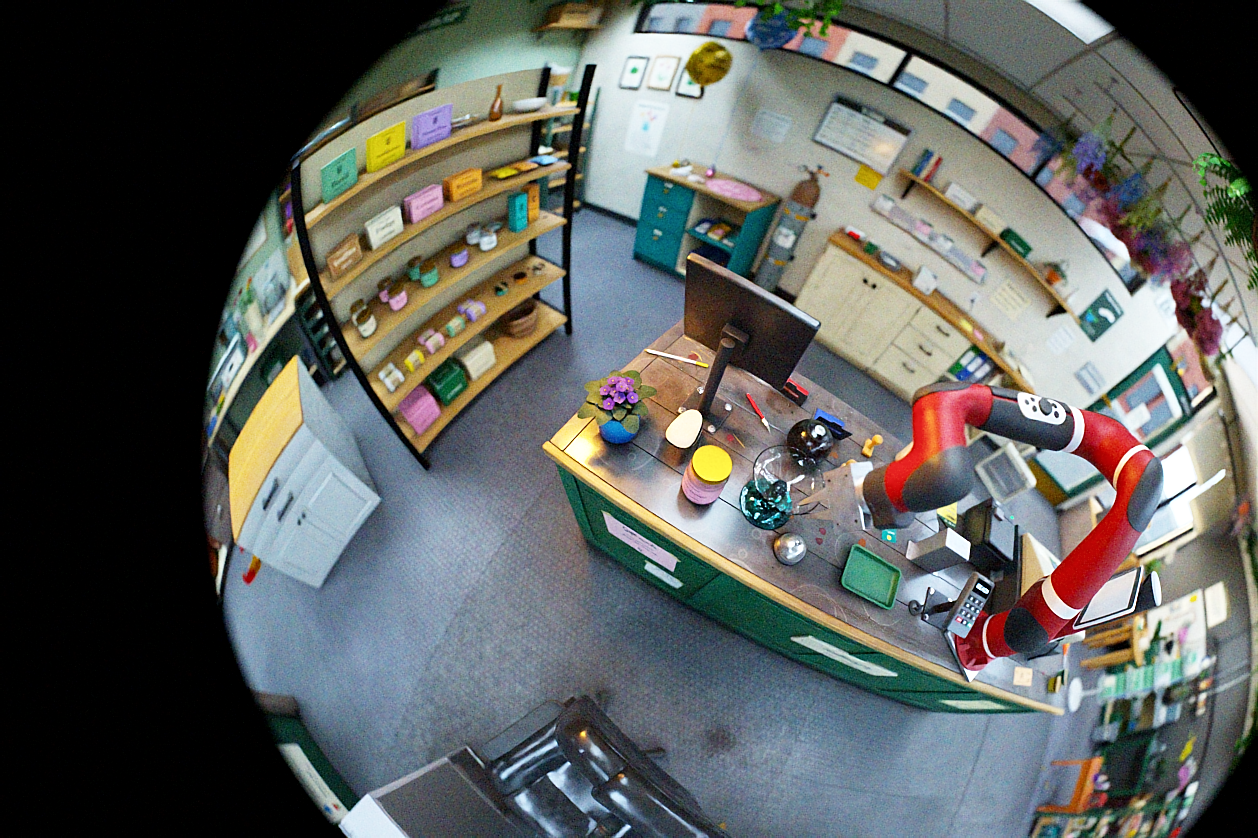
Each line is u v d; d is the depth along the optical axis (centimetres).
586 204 279.2
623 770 38.2
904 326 234.0
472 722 86.7
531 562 135.0
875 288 219.7
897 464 51.0
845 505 61.1
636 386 75.2
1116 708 204.5
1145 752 112.2
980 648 79.2
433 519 120.7
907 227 203.1
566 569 140.4
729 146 200.5
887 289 219.2
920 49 88.9
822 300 247.4
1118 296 147.3
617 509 87.5
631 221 284.1
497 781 51.0
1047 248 161.0
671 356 98.9
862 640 79.4
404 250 73.6
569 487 92.6
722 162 213.8
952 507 112.9
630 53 130.8
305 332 74.3
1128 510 34.7
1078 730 186.3
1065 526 301.4
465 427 147.5
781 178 211.7
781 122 172.9
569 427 78.3
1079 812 92.9
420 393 116.3
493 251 104.0
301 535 51.3
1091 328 179.7
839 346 272.1
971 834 116.1
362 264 43.4
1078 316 180.8
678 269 253.4
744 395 102.5
